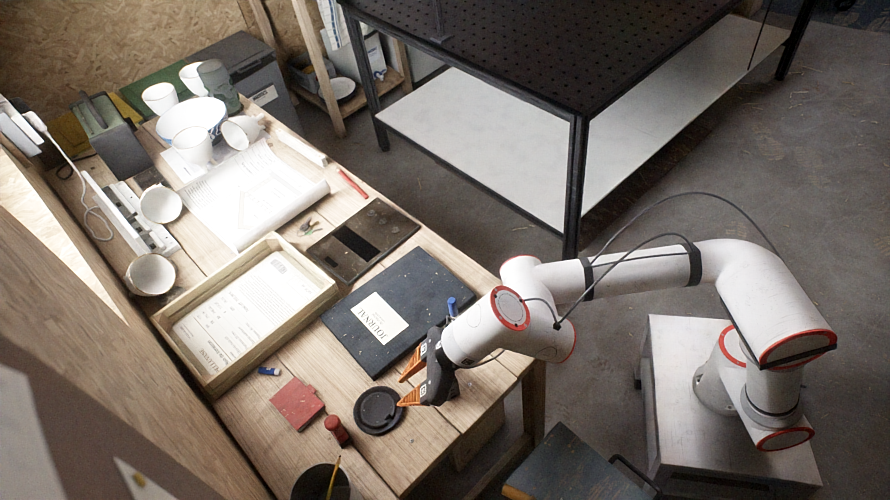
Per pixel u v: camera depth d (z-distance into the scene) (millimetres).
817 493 1630
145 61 2653
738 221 2306
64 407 315
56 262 784
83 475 270
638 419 1821
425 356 1022
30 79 2402
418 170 2754
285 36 3076
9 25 2288
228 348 1264
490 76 1861
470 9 2107
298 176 1650
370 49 2988
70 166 1745
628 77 1709
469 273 1338
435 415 1114
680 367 1505
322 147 2964
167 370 1014
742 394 1212
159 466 401
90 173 1779
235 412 1172
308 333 1280
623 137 2376
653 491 1498
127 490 307
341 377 1195
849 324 1954
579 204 1951
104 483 286
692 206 2389
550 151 2374
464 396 1133
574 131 1720
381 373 1181
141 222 1543
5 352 302
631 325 2048
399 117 2662
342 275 1365
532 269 993
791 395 1072
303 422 1123
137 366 750
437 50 1983
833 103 2708
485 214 2503
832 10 3213
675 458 1355
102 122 1634
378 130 2770
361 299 1299
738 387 1264
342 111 2948
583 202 2157
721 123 2712
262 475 1078
